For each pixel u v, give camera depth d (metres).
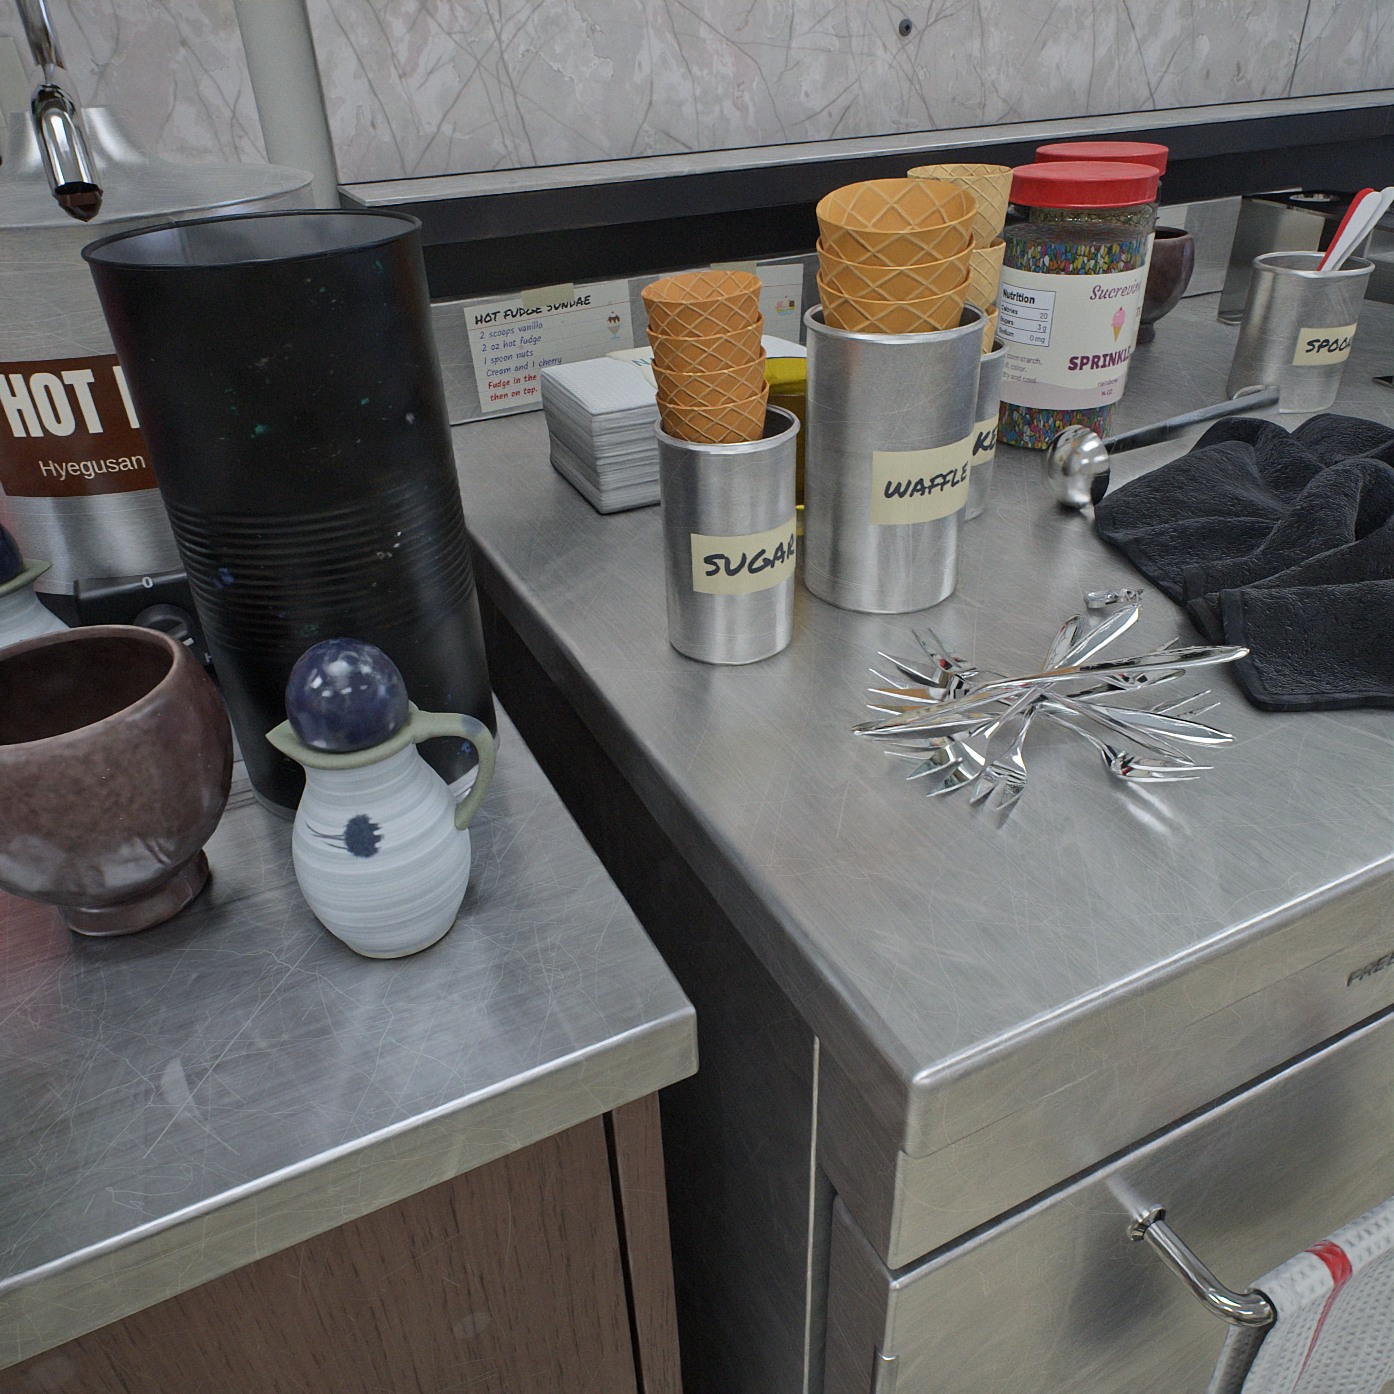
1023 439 0.719
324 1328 0.380
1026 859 0.378
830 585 0.538
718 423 0.441
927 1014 0.322
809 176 0.786
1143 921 0.351
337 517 0.346
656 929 0.516
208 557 0.355
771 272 0.866
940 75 0.884
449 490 0.381
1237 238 0.958
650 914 0.519
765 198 0.779
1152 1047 0.372
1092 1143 0.386
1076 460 0.609
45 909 0.375
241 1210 0.283
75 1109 0.304
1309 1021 0.422
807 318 0.494
